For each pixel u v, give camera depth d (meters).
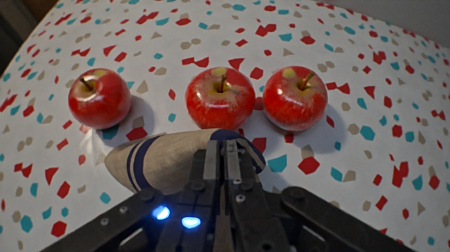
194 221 0.058
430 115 0.267
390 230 0.201
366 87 0.283
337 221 0.062
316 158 0.238
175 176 0.164
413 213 0.208
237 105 0.197
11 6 0.602
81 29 0.328
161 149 0.164
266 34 0.318
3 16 0.586
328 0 0.358
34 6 0.674
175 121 0.254
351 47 0.316
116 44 0.308
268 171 0.232
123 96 0.218
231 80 0.206
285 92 0.202
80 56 0.300
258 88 0.275
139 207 0.069
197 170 0.098
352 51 0.312
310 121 0.205
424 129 0.257
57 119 0.253
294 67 0.217
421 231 0.198
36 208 0.203
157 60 0.293
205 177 0.087
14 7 0.618
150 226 0.071
